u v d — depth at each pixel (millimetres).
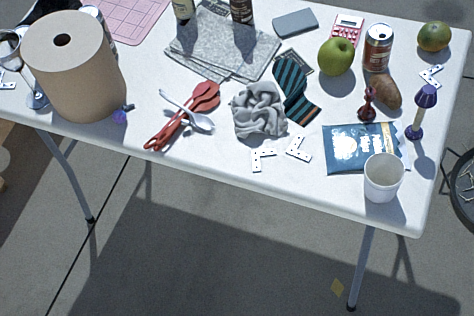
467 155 2098
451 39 1463
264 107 1348
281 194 1286
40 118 1454
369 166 1211
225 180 1330
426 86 1188
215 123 1395
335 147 1310
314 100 1404
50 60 1281
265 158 1328
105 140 1403
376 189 1169
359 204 1243
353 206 1242
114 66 1381
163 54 1532
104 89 1367
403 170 1171
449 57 1433
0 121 2059
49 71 1264
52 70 1264
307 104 1396
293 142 1339
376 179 1261
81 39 1307
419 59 1439
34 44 1311
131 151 1390
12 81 1528
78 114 1398
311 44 1501
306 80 1419
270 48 1496
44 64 1276
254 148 1346
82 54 1282
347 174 1285
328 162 1299
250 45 1498
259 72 1458
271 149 1335
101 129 1418
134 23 1599
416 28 1494
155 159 1376
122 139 1396
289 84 1434
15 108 1478
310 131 1356
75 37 1312
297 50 1494
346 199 1253
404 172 1162
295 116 1381
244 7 1478
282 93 1425
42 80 1307
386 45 1338
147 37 1570
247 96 1400
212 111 1415
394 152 1289
